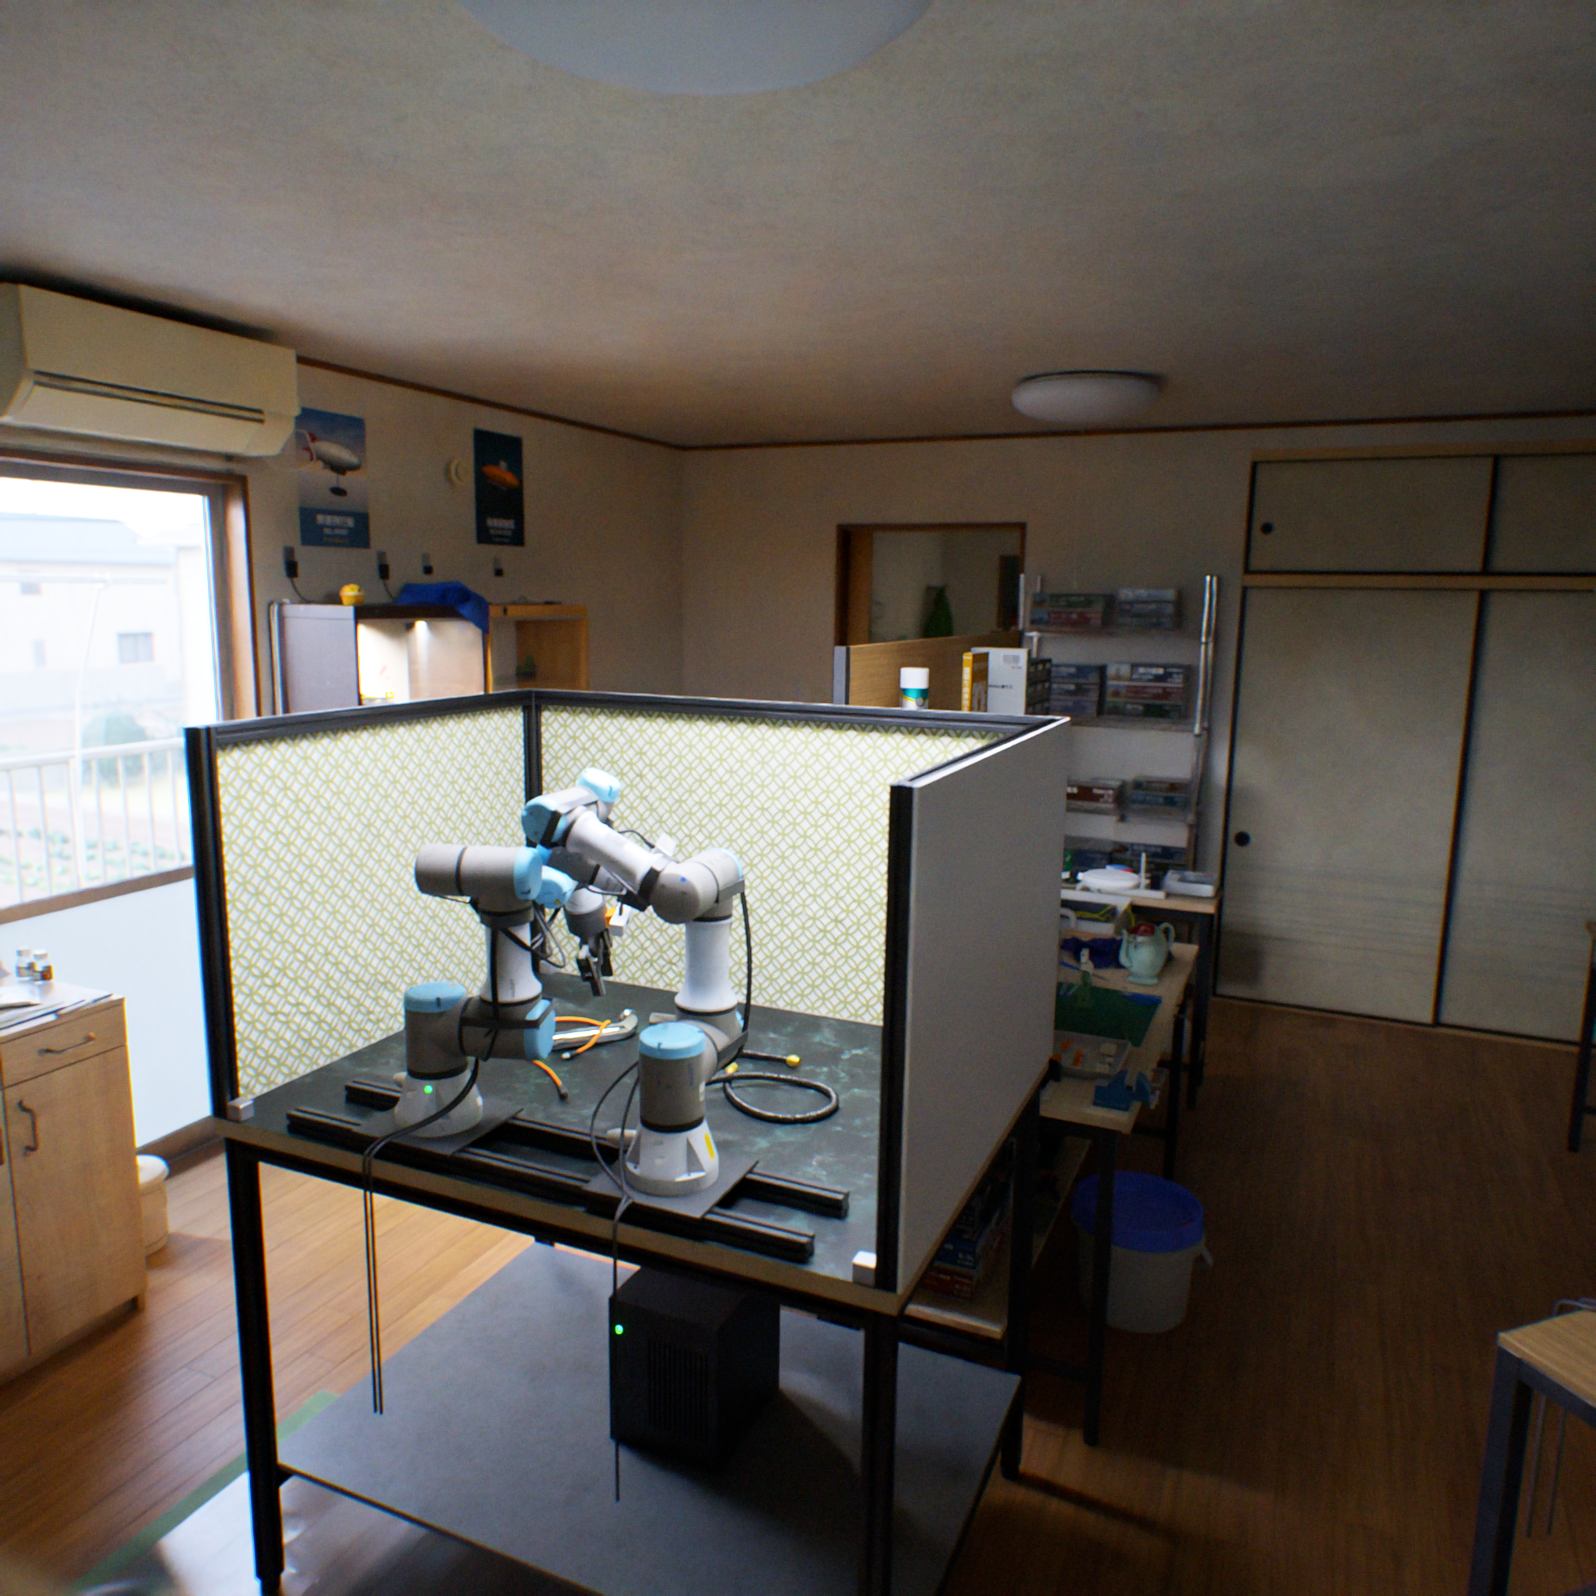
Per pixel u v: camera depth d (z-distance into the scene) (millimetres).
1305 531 4806
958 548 9719
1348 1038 4767
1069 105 1724
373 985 2235
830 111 1758
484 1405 2209
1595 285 2655
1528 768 4636
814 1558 1870
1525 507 4515
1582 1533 2245
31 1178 2576
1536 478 4487
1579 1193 3540
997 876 1734
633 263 2591
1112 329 3161
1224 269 2570
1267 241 2364
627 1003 2480
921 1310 2573
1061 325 3123
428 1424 2157
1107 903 4006
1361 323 3051
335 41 1555
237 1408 2532
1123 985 3109
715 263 2581
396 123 1828
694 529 5890
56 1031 2601
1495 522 4561
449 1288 2977
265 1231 3227
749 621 5841
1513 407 4324
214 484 3550
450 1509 1959
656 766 2498
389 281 2774
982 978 1702
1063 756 2106
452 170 2030
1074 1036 2703
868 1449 1526
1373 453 4649
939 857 1457
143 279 2788
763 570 5771
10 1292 2555
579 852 1671
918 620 9362
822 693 5733
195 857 1854
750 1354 2130
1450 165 1939
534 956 2673
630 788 2532
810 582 5681
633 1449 2102
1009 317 3042
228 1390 2588
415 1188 1781
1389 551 4695
